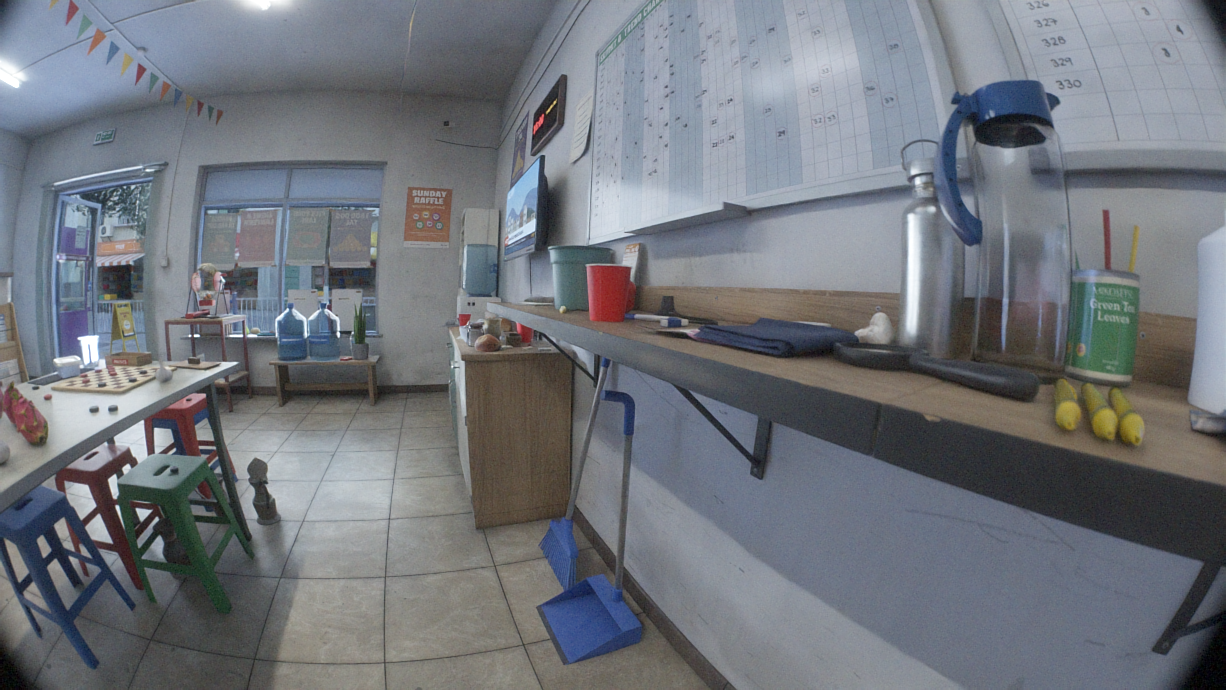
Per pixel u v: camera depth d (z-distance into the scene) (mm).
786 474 622
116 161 1714
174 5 908
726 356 306
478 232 3070
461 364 1543
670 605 919
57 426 268
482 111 3399
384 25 1979
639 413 1099
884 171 436
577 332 534
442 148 3294
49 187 1157
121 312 3083
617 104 1172
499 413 1452
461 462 1897
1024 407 134
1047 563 209
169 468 702
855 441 175
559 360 1535
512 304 1175
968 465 118
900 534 411
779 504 629
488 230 3105
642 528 1073
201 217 2432
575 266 908
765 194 648
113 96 1319
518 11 2039
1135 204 144
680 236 917
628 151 1111
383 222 3158
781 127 597
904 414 151
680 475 913
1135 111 107
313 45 1990
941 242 297
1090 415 90
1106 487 58
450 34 2231
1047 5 152
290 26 1678
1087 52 135
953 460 125
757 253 695
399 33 2113
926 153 374
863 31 411
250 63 1927
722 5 682
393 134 3079
